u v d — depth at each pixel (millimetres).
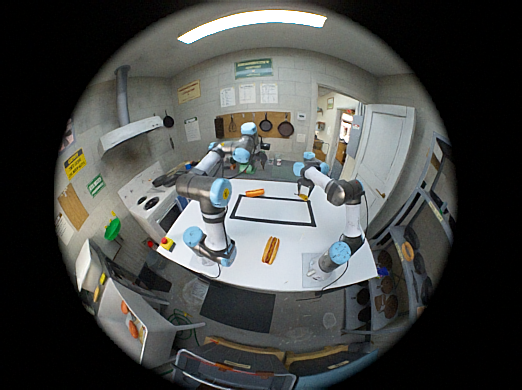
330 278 380
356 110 1116
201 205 272
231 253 347
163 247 482
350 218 338
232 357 217
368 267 358
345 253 290
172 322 539
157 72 491
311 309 765
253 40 413
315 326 579
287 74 804
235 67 807
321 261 365
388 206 750
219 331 600
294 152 1480
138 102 581
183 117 1341
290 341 489
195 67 764
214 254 328
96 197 373
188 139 1599
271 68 780
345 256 281
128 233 830
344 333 357
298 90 924
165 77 723
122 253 666
